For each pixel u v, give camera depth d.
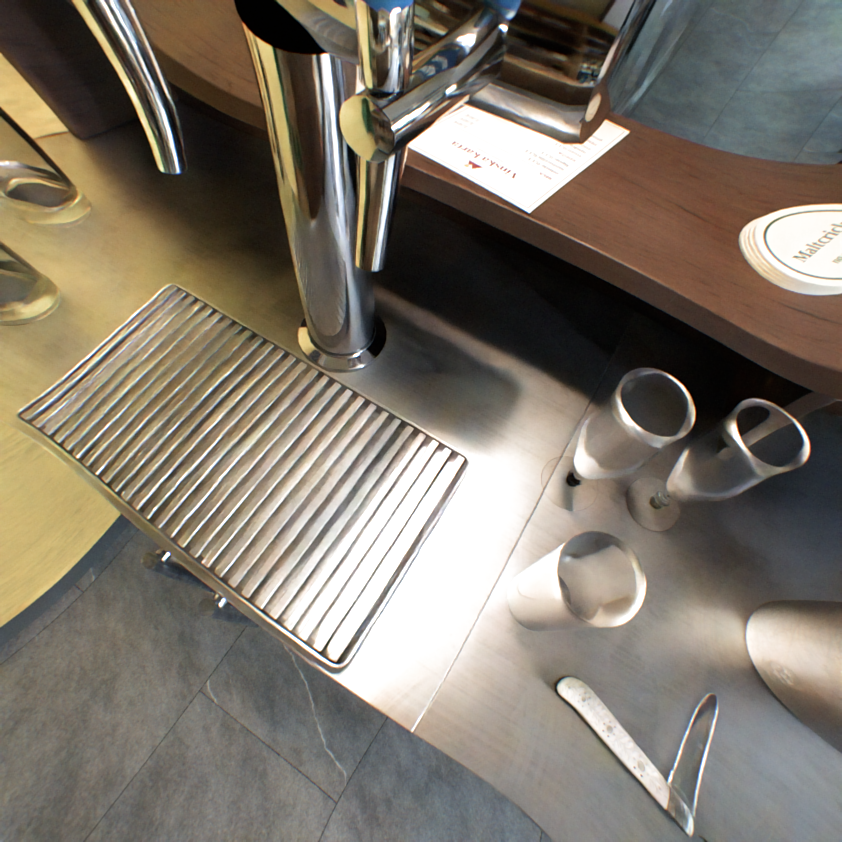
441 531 0.456
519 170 0.402
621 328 0.596
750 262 0.371
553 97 0.192
